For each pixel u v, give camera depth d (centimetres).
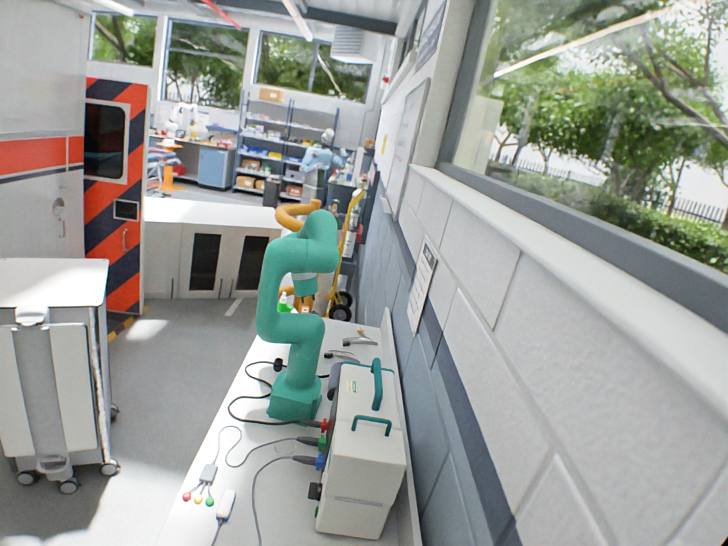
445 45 162.2
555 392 40.5
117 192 257.9
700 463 21.8
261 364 123.6
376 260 262.3
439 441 72.9
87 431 139.8
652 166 936.6
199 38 1165.1
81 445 140.7
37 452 132.1
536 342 46.5
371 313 230.5
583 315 38.5
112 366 231.8
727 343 28.5
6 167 177.6
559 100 1171.7
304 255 89.4
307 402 99.7
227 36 1185.9
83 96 224.0
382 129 527.2
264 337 95.0
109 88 234.7
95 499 149.9
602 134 1023.3
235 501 77.1
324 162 587.8
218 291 339.6
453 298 82.5
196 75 1242.9
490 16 157.6
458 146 175.9
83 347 128.2
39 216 209.2
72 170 230.0
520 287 53.5
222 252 316.8
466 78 161.9
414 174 168.5
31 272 144.2
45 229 216.2
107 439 155.5
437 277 98.0
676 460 23.8
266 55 1249.3
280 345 135.9
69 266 156.0
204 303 330.7
